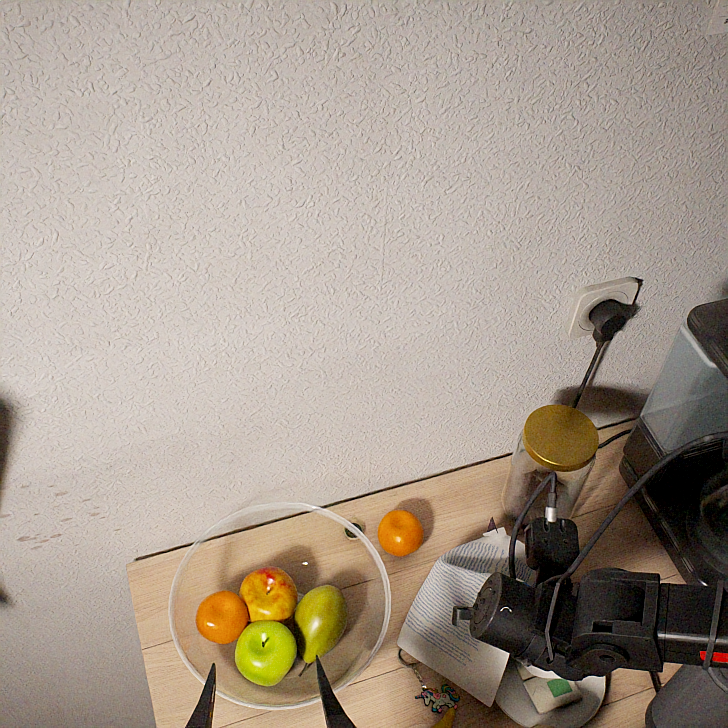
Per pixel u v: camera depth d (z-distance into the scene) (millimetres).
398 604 1085
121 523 1065
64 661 1291
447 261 902
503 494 1165
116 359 848
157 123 668
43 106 626
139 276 778
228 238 780
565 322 1058
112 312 800
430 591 1033
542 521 839
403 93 724
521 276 962
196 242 771
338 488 1175
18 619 1155
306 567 1114
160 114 663
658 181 918
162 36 617
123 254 753
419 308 944
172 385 904
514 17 704
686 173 923
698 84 829
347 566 1067
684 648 667
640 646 677
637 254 1003
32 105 623
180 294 811
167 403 923
